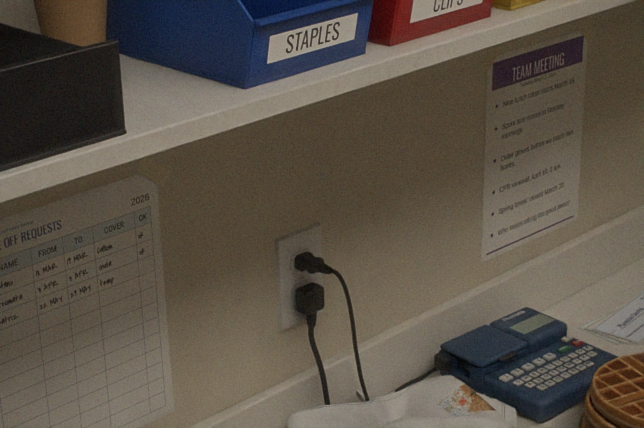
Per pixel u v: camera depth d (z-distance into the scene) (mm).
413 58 1195
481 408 1619
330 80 1128
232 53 1096
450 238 1768
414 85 1642
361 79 1154
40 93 941
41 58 937
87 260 1355
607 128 1966
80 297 1361
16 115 931
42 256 1315
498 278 1847
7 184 931
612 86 1948
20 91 929
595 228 1998
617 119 1979
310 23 1118
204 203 1449
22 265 1301
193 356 1494
